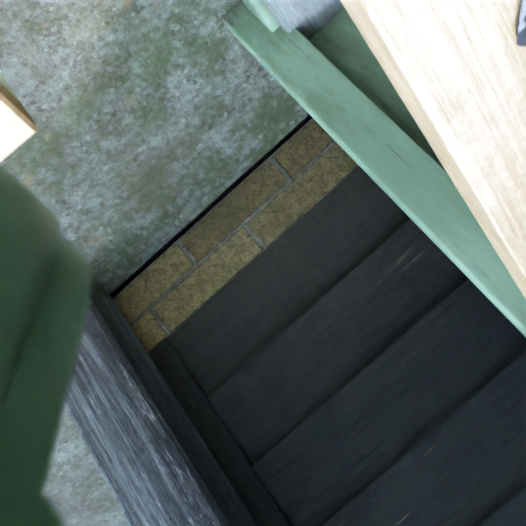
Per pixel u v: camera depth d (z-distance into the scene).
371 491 1.443
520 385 1.411
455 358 1.474
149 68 1.500
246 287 1.687
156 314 1.748
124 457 1.494
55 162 1.524
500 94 0.514
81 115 1.491
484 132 0.530
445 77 0.481
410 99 0.503
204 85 1.582
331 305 1.598
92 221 1.651
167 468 1.453
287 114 1.731
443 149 0.538
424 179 1.234
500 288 1.131
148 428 1.496
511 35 0.486
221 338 1.673
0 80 0.331
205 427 1.600
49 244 0.053
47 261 0.051
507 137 0.545
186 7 1.461
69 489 2.153
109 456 1.506
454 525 1.382
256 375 1.608
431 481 1.414
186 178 1.702
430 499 1.406
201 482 1.425
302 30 1.443
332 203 1.677
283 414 1.567
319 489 1.488
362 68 1.399
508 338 1.454
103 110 1.507
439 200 1.212
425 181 1.232
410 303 1.547
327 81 1.365
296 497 1.498
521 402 1.403
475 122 0.519
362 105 1.322
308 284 1.644
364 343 1.555
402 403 1.483
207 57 1.547
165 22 1.459
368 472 1.468
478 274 1.150
